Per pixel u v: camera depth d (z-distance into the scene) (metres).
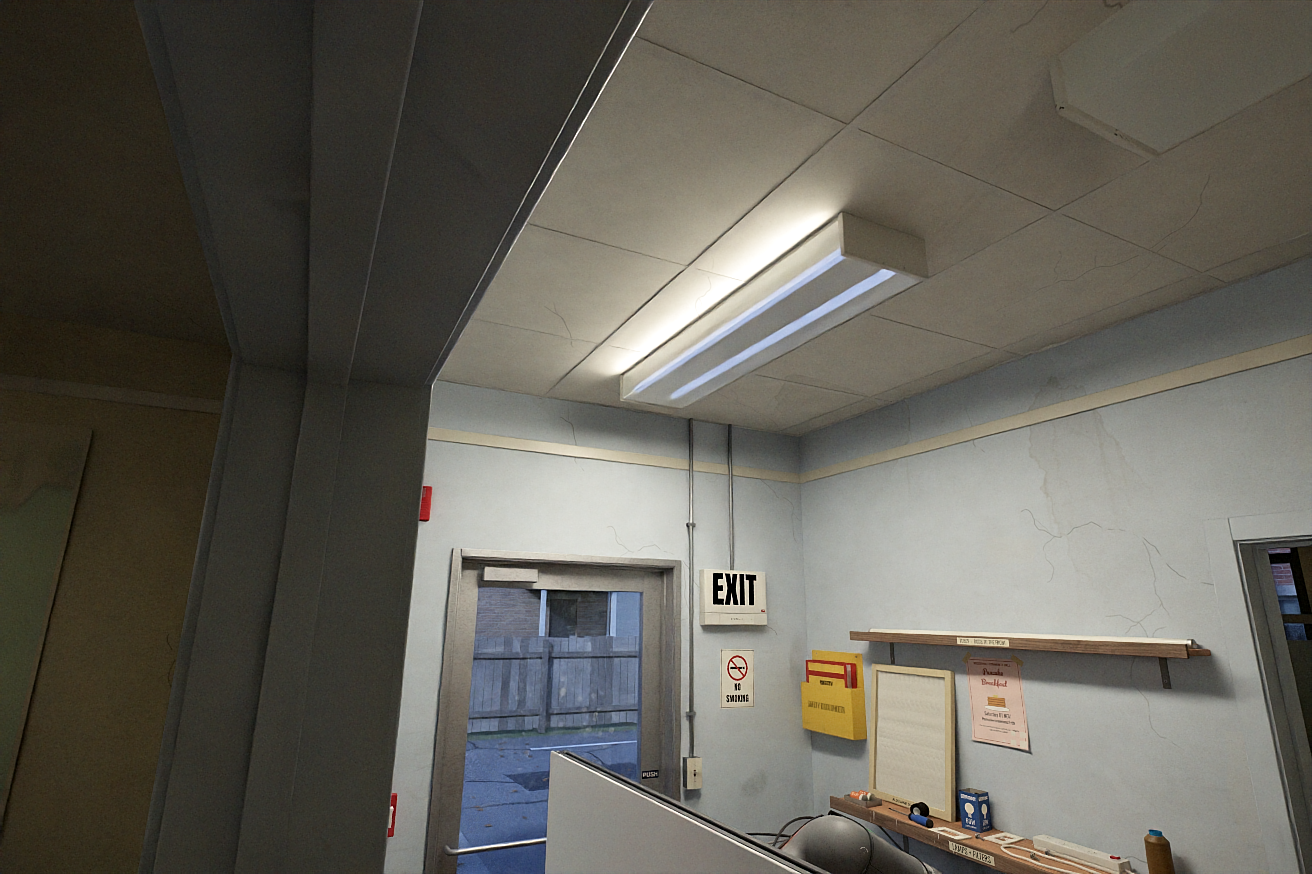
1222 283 1.858
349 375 0.569
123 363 2.264
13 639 1.985
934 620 2.604
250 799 0.501
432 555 2.567
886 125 1.283
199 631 0.519
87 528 2.126
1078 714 2.085
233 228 0.370
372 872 0.540
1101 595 2.069
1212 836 1.751
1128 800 1.934
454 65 0.258
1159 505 1.957
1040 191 1.474
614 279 1.887
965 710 2.436
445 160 0.312
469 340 2.325
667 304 2.035
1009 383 2.442
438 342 0.523
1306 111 1.233
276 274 0.420
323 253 0.373
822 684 3.014
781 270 1.749
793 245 1.702
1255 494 1.759
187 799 0.494
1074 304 1.999
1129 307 2.013
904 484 2.822
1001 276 1.841
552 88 0.268
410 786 2.365
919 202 1.519
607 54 0.261
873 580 2.910
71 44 1.124
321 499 0.567
